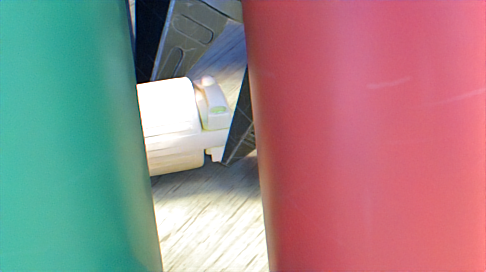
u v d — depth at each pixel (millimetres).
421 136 413
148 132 580
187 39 628
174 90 589
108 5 426
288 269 455
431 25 397
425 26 397
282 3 405
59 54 405
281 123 427
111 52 430
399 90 405
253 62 432
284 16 407
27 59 396
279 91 421
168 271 537
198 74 692
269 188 448
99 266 439
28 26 393
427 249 430
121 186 444
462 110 413
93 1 415
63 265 427
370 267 434
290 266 453
